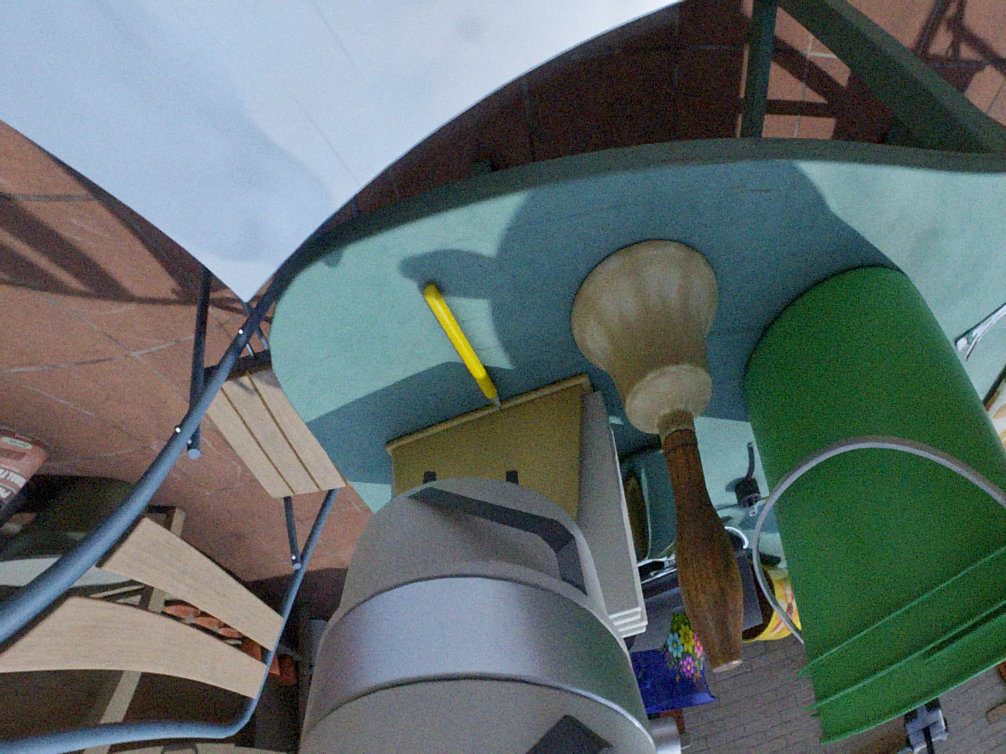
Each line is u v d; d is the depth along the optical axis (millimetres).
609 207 210
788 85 858
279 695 2456
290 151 149
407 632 73
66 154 134
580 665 80
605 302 235
